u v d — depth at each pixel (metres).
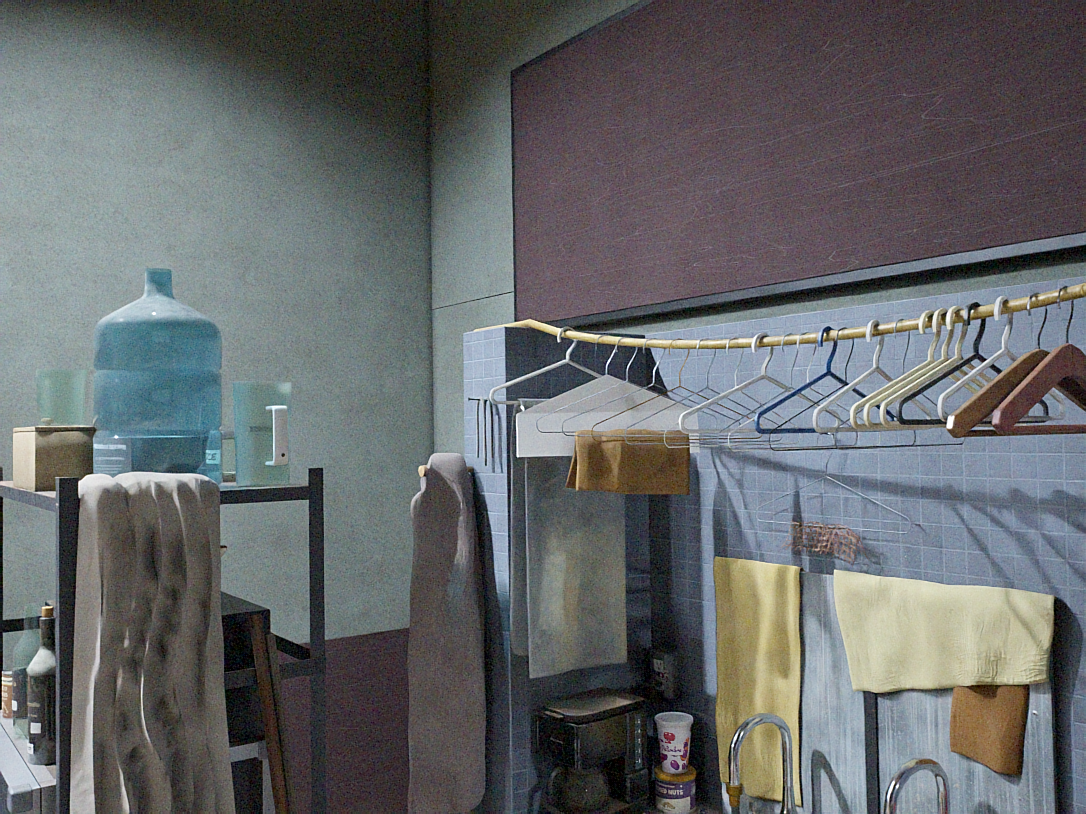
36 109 3.391
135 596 1.876
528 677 2.364
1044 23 2.093
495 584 2.382
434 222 4.293
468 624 2.331
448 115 4.200
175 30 3.683
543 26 3.647
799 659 2.163
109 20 3.544
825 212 2.549
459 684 2.330
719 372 2.409
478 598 2.399
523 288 3.650
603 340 2.166
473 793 2.312
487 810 2.406
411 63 4.286
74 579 1.870
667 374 2.558
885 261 2.404
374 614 4.088
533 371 2.404
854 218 2.477
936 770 1.807
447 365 4.197
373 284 4.138
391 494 4.154
